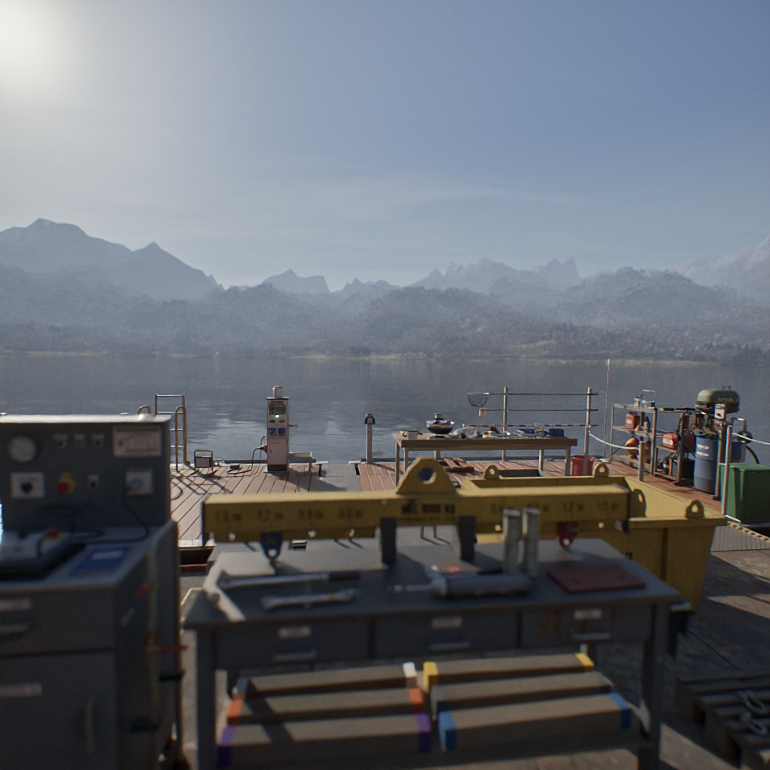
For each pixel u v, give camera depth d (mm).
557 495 1817
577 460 6152
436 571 1659
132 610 1450
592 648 1959
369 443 6792
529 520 1631
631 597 1505
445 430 4399
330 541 2916
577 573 1641
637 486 3312
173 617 1831
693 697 1979
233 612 1379
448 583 1477
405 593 1506
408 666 1837
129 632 1431
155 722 1471
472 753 1522
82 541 1596
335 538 1757
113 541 1587
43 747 1337
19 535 1444
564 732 1599
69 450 1689
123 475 1720
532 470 4830
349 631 1412
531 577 1630
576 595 1510
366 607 1418
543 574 1655
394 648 1434
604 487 1918
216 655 1372
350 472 6214
